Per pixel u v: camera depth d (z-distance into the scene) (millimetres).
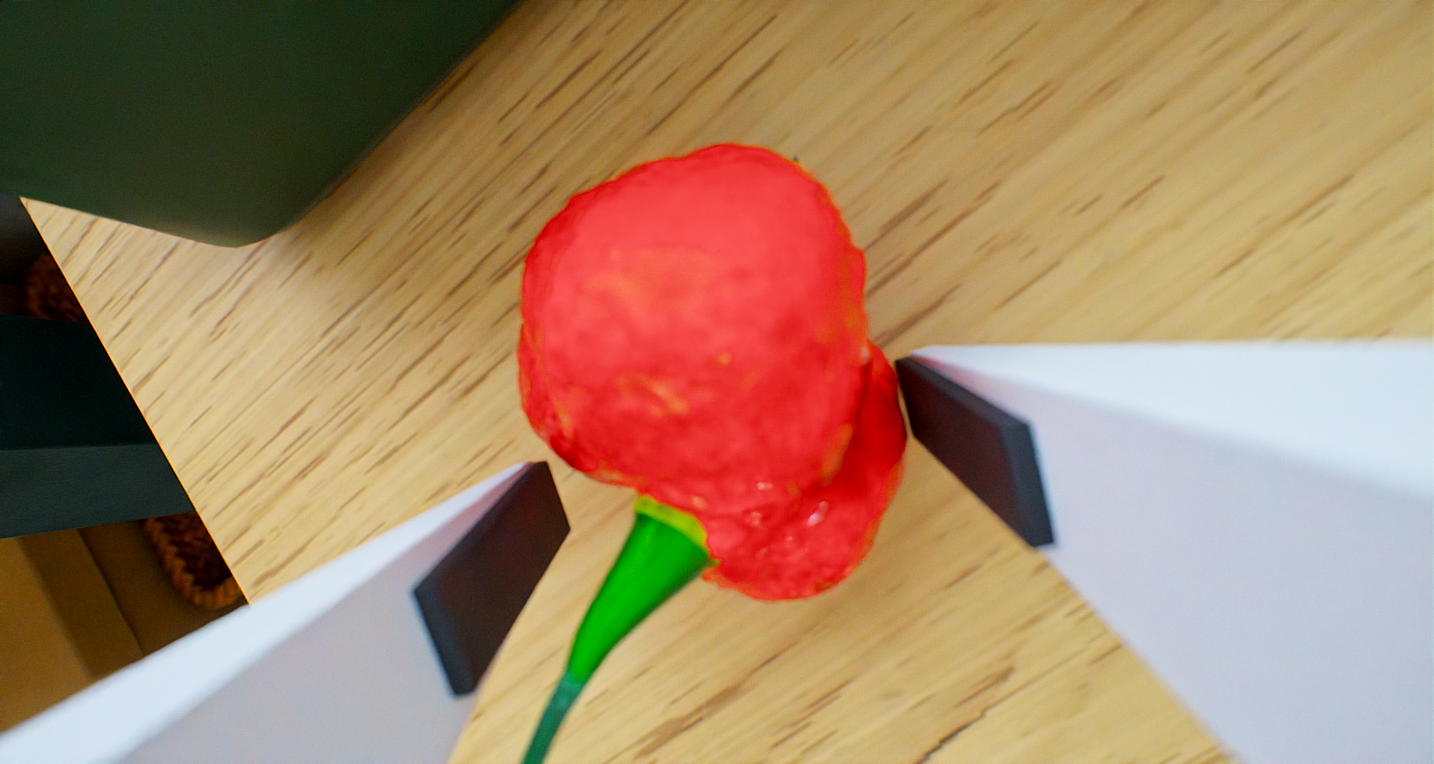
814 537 63
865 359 58
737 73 93
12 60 63
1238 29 79
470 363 102
